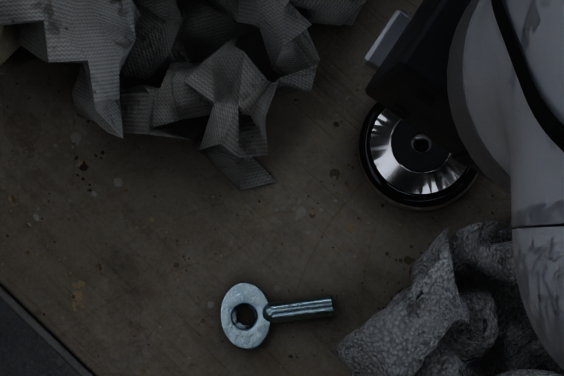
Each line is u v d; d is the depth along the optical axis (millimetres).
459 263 584
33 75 630
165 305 605
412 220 605
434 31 396
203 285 606
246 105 576
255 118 576
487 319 575
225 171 605
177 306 605
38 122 625
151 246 611
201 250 609
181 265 608
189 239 610
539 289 306
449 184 593
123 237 613
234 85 587
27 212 618
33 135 624
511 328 583
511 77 315
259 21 586
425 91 405
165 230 612
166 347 602
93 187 618
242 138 591
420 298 545
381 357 540
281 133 616
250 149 593
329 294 601
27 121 626
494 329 572
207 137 582
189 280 607
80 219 615
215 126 577
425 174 593
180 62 595
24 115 627
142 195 616
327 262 604
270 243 607
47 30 554
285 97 619
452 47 376
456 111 372
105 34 576
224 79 588
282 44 580
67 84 628
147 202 615
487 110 343
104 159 620
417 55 396
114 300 607
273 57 588
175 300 605
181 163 617
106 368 602
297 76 579
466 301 577
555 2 292
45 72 630
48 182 620
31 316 607
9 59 589
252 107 577
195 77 581
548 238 302
